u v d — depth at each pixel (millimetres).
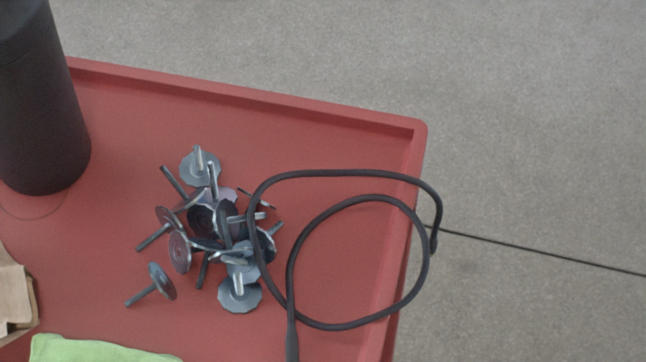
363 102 2072
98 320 1038
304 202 1081
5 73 926
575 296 1882
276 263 1055
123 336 1030
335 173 1061
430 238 1134
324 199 1081
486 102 2060
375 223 1068
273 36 2146
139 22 2177
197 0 2193
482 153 2013
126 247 1070
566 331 1856
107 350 984
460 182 1990
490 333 1862
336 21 2155
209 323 1032
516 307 1880
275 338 1022
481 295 1893
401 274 1313
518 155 2008
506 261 1918
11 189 1103
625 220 1940
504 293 1893
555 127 2029
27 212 1091
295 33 2147
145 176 1102
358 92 2082
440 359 1847
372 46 2126
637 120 2028
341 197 1081
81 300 1048
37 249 1073
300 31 2148
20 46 909
